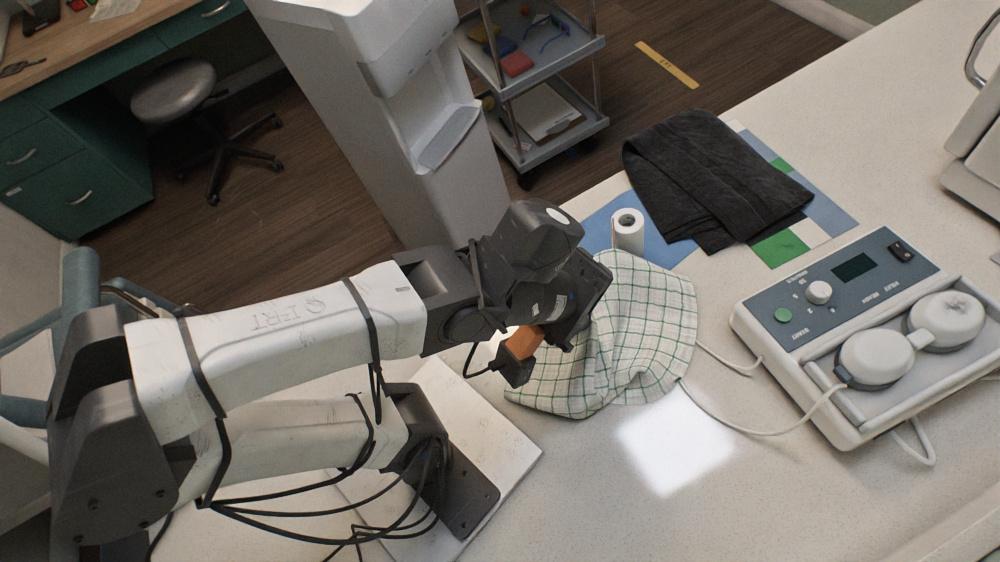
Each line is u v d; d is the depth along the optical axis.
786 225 0.704
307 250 2.146
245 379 0.325
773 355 0.569
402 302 0.369
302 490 0.430
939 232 0.652
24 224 2.247
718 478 0.564
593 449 0.609
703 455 0.579
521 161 1.912
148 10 1.965
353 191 2.272
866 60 0.827
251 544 0.641
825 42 2.103
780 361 0.562
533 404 0.636
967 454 0.524
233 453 0.366
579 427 0.626
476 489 0.594
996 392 0.547
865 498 0.524
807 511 0.530
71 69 1.964
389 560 0.595
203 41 2.680
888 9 1.885
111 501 0.301
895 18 0.861
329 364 0.362
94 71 2.002
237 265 2.193
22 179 2.155
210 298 2.127
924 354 0.526
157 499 0.323
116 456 0.279
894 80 0.794
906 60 0.809
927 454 0.532
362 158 1.491
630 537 0.553
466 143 1.471
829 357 0.545
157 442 0.300
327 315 0.347
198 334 0.315
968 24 0.819
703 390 0.616
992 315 0.526
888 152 0.729
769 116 0.812
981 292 0.528
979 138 0.603
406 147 1.323
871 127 0.758
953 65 0.783
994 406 0.541
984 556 0.413
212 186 2.387
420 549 0.583
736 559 0.522
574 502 0.583
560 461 0.610
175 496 0.331
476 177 1.578
